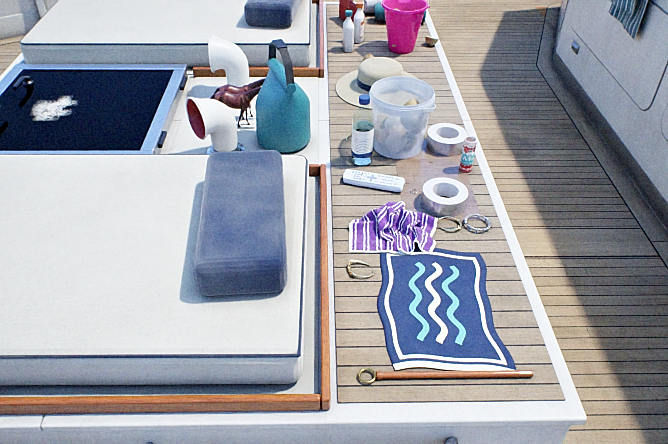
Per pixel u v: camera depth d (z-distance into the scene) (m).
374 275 1.533
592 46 3.299
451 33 4.300
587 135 3.230
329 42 2.670
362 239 1.637
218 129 1.852
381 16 2.818
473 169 1.910
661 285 2.360
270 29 2.469
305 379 1.286
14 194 1.581
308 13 2.631
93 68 2.315
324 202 1.710
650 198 2.734
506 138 3.199
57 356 1.189
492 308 1.451
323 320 1.369
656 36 2.672
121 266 1.376
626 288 2.345
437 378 1.292
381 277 1.528
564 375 1.308
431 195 1.716
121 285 1.329
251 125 2.104
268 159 1.545
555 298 2.299
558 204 2.757
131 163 1.700
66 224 1.489
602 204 2.761
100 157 1.722
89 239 1.447
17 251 1.410
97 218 1.508
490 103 3.498
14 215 1.514
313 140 2.032
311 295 1.476
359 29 2.621
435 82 2.379
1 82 2.212
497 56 4.005
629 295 2.316
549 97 3.564
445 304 1.458
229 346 1.204
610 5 3.093
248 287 1.280
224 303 1.291
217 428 1.217
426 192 1.728
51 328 1.232
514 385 1.280
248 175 1.489
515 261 1.588
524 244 2.537
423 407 1.242
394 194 1.802
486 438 1.290
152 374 1.224
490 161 3.026
